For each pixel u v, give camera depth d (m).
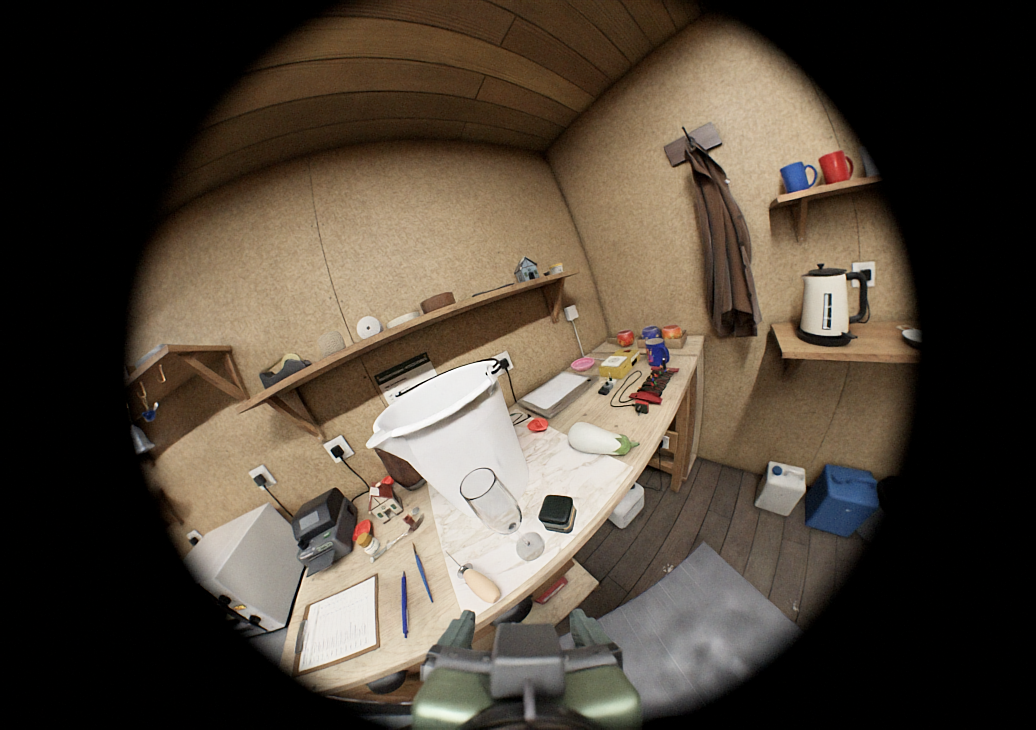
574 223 1.051
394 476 0.455
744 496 0.562
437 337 0.678
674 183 0.543
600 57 0.290
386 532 0.339
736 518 0.502
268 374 0.308
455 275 0.703
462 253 0.712
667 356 0.625
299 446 0.402
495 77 0.361
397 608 0.162
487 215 0.758
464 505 0.329
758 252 0.415
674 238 0.669
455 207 0.679
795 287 0.340
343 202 0.447
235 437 0.262
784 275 0.363
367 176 0.474
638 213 0.739
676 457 0.770
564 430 0.567
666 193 0.592
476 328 0.758
